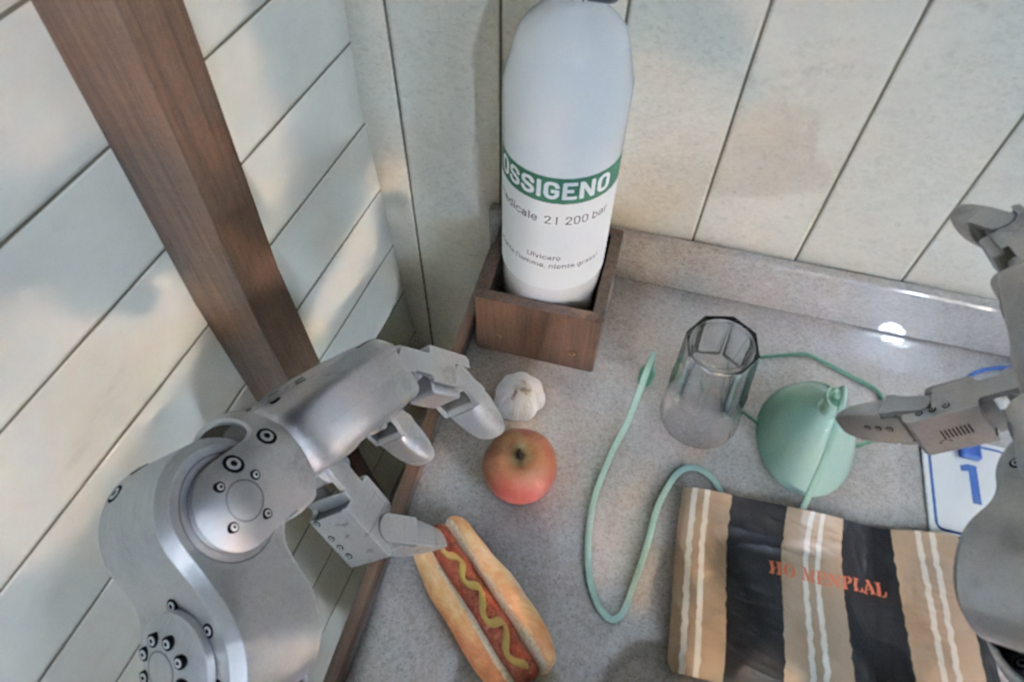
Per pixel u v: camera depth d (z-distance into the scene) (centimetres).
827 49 55.5
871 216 67.0
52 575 49.2
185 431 59.1
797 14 53.9
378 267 87.2
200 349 58.1
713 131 64.1
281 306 60.2
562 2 46.8
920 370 73.8
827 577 60.4
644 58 60.1
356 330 86.0
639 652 57.0
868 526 63.0
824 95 58.6
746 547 61.4
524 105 50.8
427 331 104.1
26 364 41.9
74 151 40.5
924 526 63.6
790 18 54.3
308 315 73.8
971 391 34.7
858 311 75.1
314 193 68.6
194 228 48.2
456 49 64.3
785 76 58.1
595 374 73.0
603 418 69.9
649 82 61.8
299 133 63.0
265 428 28.4
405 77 68.3
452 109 69.9
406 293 97.7
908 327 75.0
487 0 59.7
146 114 40.3
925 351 75.3
